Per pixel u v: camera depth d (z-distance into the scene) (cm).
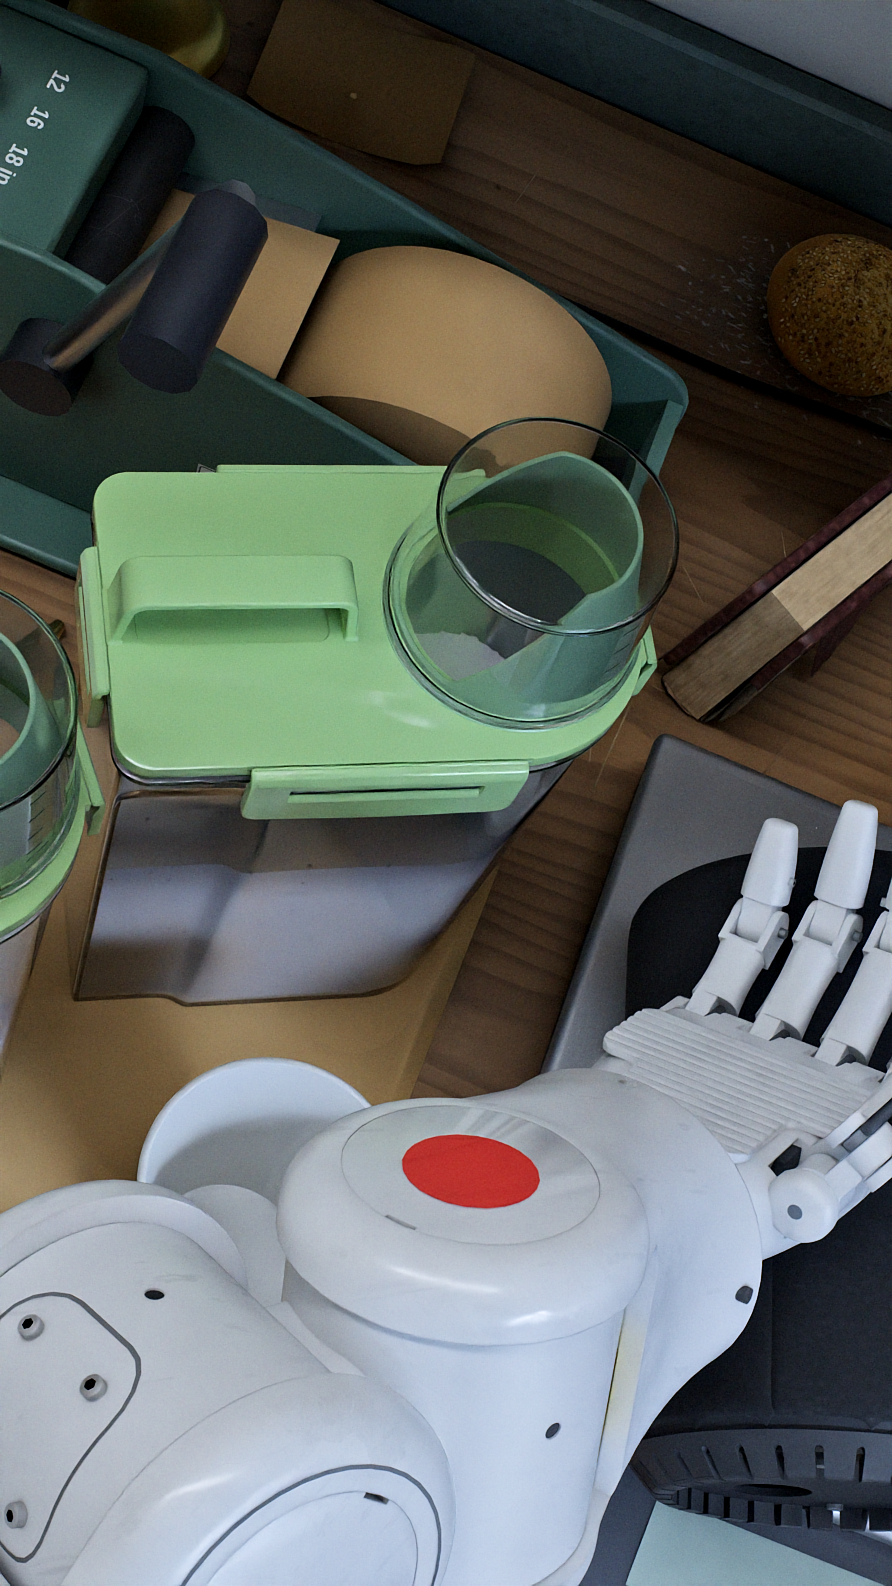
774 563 95.0
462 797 63.5
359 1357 46.3
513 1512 47.5
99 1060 80.4
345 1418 41.8
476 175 99.4
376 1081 82.4
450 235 82.1
